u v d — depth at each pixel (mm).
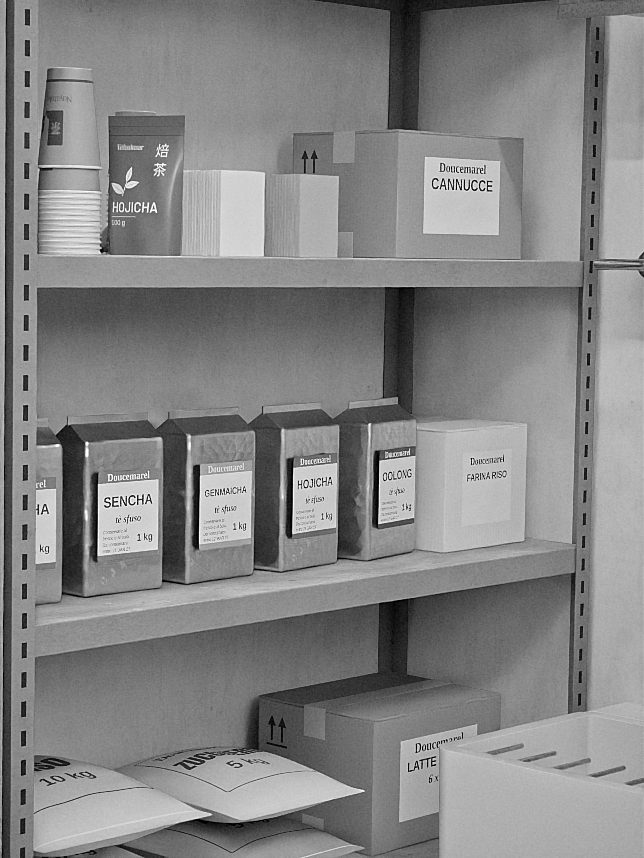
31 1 2734
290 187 3305
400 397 3937
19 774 2806
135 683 3536
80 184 2979
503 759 3211
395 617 3971
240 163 3626
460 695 3665
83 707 3460
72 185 2975
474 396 3846
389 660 3977
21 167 2741
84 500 3016
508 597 3815
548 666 3762
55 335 3366
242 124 3623
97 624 2887
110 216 3005
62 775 3082
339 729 3515
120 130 3010
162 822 3033
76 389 3404
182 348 3560
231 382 3646
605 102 3623
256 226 3234
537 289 3739
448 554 3526
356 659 3919
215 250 3191
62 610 2926
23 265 2754
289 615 3151
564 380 3708
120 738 3521
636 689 3636
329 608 3211
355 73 3811
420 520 3565
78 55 3361
